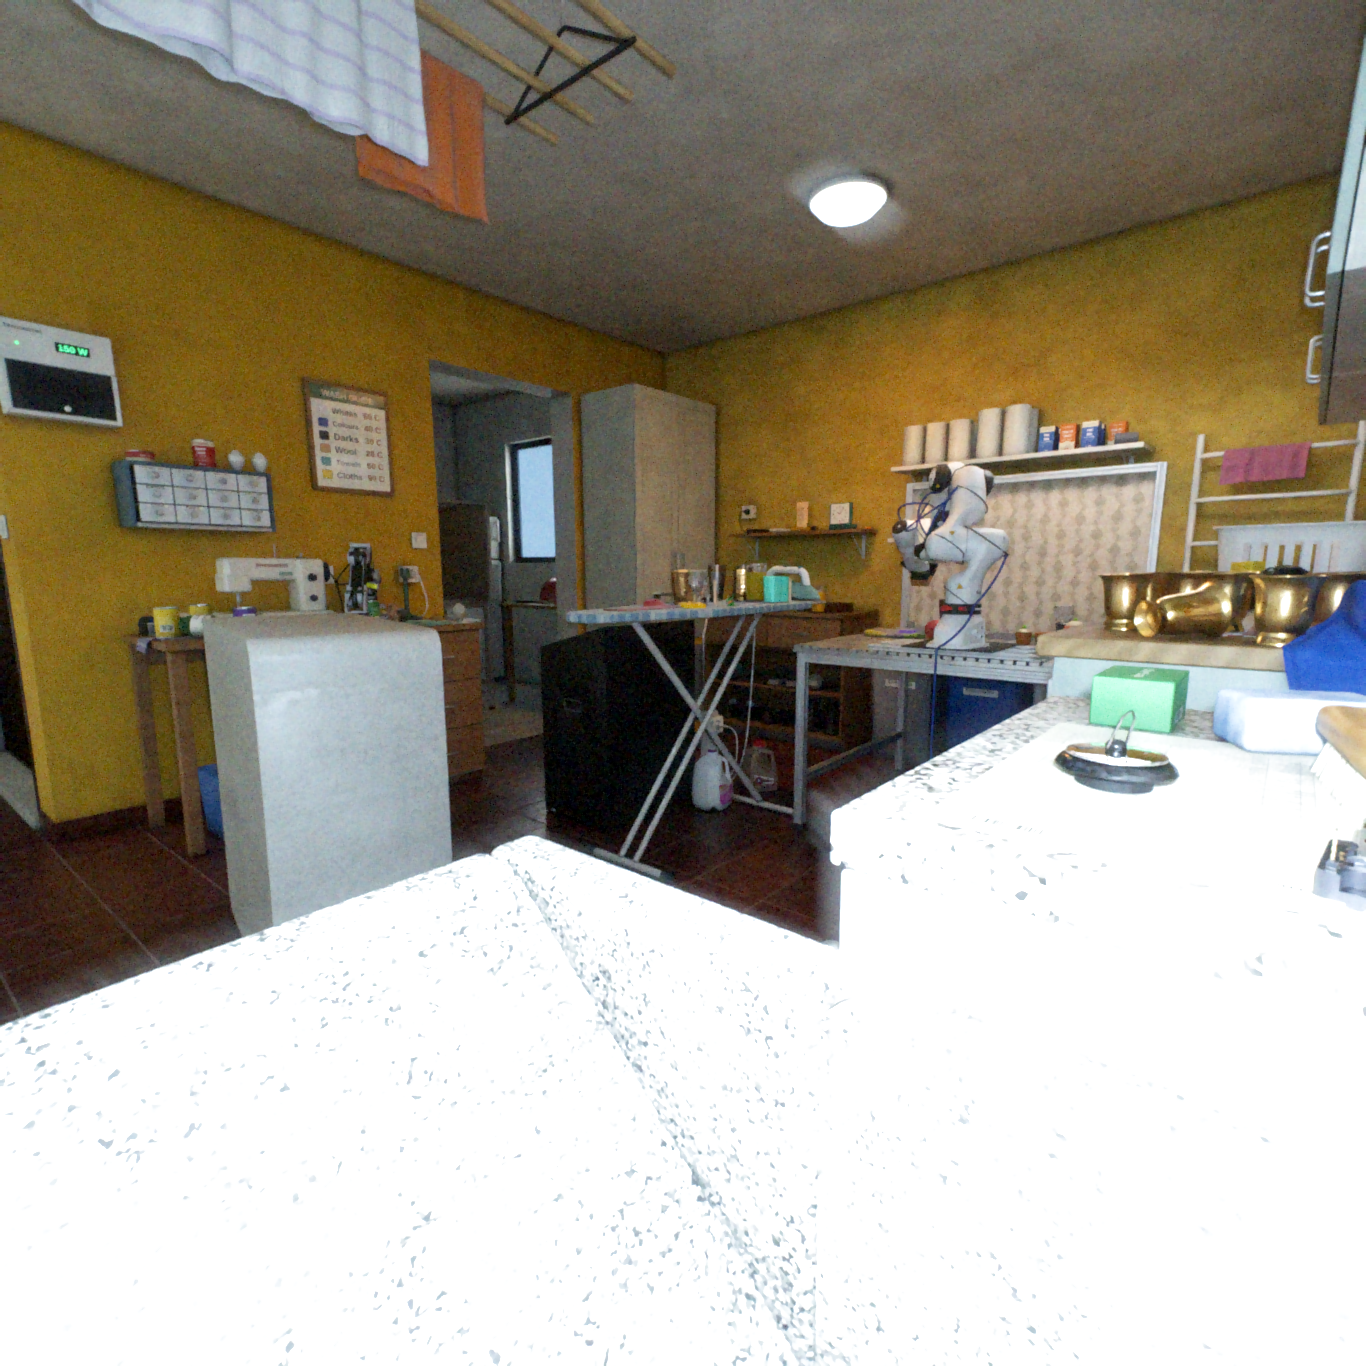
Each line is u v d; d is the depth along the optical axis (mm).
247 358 3050
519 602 5433
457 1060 312
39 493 2607
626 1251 295
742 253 3375
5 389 2460
